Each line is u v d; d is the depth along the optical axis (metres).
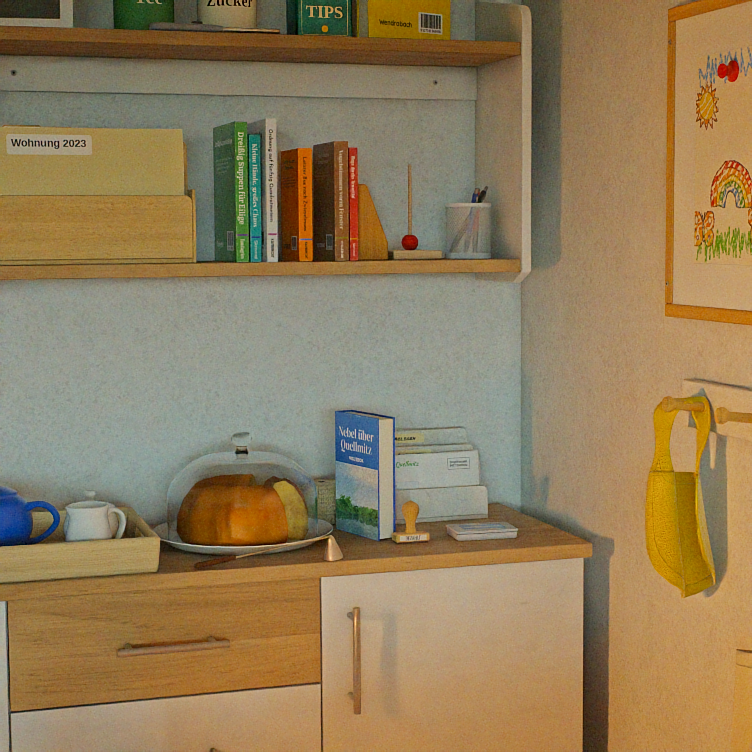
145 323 2.759
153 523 2.794
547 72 2.818
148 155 2.557
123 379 2.756
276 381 2.840
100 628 2.366
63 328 2.717
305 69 2.792
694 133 2.297
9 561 2.314
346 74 2.815
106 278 2.732
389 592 2.501
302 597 2.458
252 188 2.599
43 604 2.337
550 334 2.845
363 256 2.696
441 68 2.868
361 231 2.691
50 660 2.347
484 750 2.575
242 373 2.820
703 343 2.319
